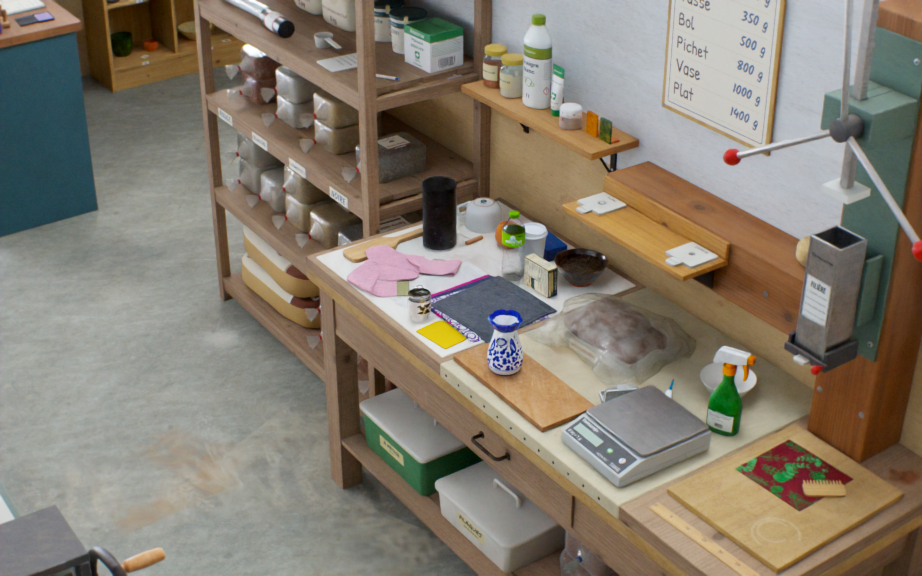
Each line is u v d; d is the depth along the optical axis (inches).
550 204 160.36
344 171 169.59
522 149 161.93
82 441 177.61
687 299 144.09
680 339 139.48
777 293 123.50
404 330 141.15
